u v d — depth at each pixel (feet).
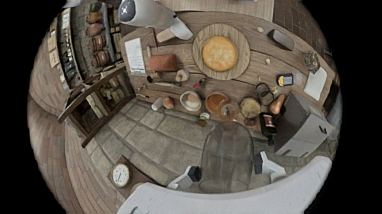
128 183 1.044
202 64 1.393
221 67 1.093
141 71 2.171
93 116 2.628
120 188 0.968
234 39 0.920
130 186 1.045
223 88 1.575
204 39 1.109
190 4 1.059
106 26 2.953
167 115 2.454
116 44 4.586
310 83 0.456
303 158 0.669
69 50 1.602
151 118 2.386
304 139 0.496
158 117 2.401
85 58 3.373
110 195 0.810
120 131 2.072
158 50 1.614
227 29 0.868
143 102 2.983
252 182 0.965
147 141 1.855
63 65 1.709
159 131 2.069
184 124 2.163
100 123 2.089
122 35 4.524
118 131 2.073
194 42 1.200
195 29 1.105
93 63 3.787
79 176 0.788
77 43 2.108
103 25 2.898
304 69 0.474
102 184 0.934
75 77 3.072
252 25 0.685
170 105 2.275
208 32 1.011
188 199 0.166
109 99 3.230
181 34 0.901
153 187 0.252
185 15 0.980
